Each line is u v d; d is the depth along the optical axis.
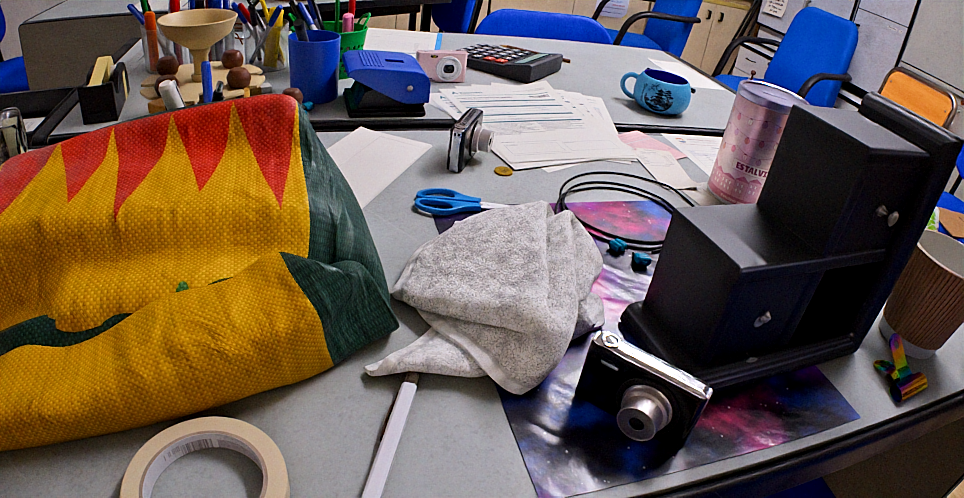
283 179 0.465
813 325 0.508
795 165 0.440
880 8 2.323
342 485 0.344
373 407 0.400
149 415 0.335
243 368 0.358
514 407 0.415
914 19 2.153
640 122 0.971
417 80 0.824
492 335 0.438
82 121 0.740
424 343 0.446
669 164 0.826
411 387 0.406
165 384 0.334
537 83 1.033
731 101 1.192
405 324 0.476
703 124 1.019
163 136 0.473
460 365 0.422
